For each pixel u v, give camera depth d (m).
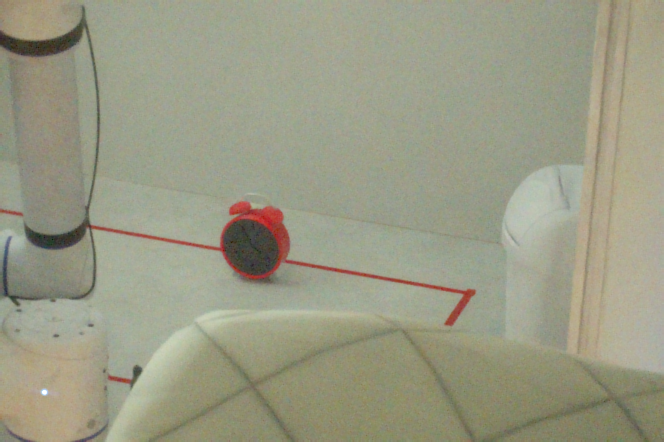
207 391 0.850
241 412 0.834
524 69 3.864
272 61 4.036
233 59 4.063
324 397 0.831
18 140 3.017
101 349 2.974
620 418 0.830
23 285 3.180
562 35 3.813
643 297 2.898
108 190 4.205
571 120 3.871
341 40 3.968
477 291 3.803
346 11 3.942
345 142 4.049
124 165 4.241
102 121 4.219
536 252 3.257
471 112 3.934
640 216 2.731
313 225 4.071
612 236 2.519
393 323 0.885
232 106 4.104
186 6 4.053
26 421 2.976
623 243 2.618
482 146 3.953
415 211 4.055
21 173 3.059
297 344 0.866
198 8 4.046
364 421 0.821
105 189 4.209
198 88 4.114
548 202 3.291
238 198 4.179
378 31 3.935
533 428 0.822
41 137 2.985
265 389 0.842
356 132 4.033
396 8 3.905
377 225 4.082
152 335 3.581
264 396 0.838
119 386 3.397
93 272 3.188
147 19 4.094
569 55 3.824
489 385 0.839
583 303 2.576
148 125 4.186
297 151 4.093
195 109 4.135
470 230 4.030
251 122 4.103
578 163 3.900
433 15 3.885
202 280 3.805
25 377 2.943
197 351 0.878
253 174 4.146
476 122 3.938
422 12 3.890
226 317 0.917
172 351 0.884
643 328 2.955
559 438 0.820
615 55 2.429
